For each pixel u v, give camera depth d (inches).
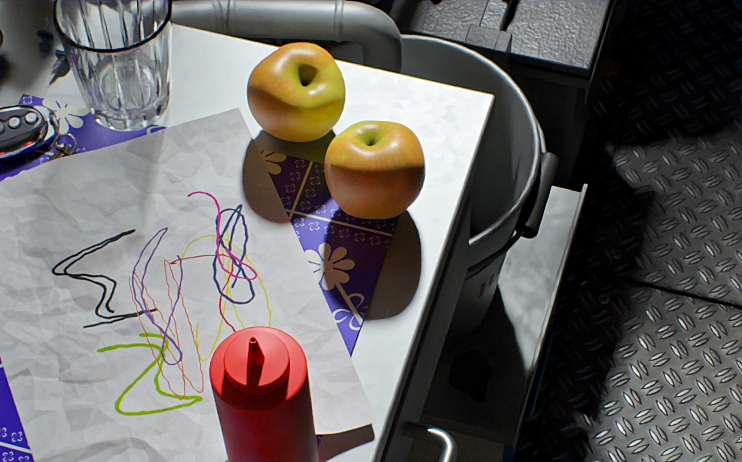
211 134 49.52
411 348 46.02
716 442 82.41
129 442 44.58
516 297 73.07
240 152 49.17
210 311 46.52
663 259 87.67
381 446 44.78
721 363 84.58
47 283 47.07
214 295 46.77
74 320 46.46
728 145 91.18
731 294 86.55
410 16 74.19
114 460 44.32
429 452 74.58
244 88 50.49
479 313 70.88
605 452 82.26
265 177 48.71
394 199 46.19
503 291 73.23
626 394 83.81
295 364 38.61
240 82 50.60
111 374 45.60
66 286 47.01
